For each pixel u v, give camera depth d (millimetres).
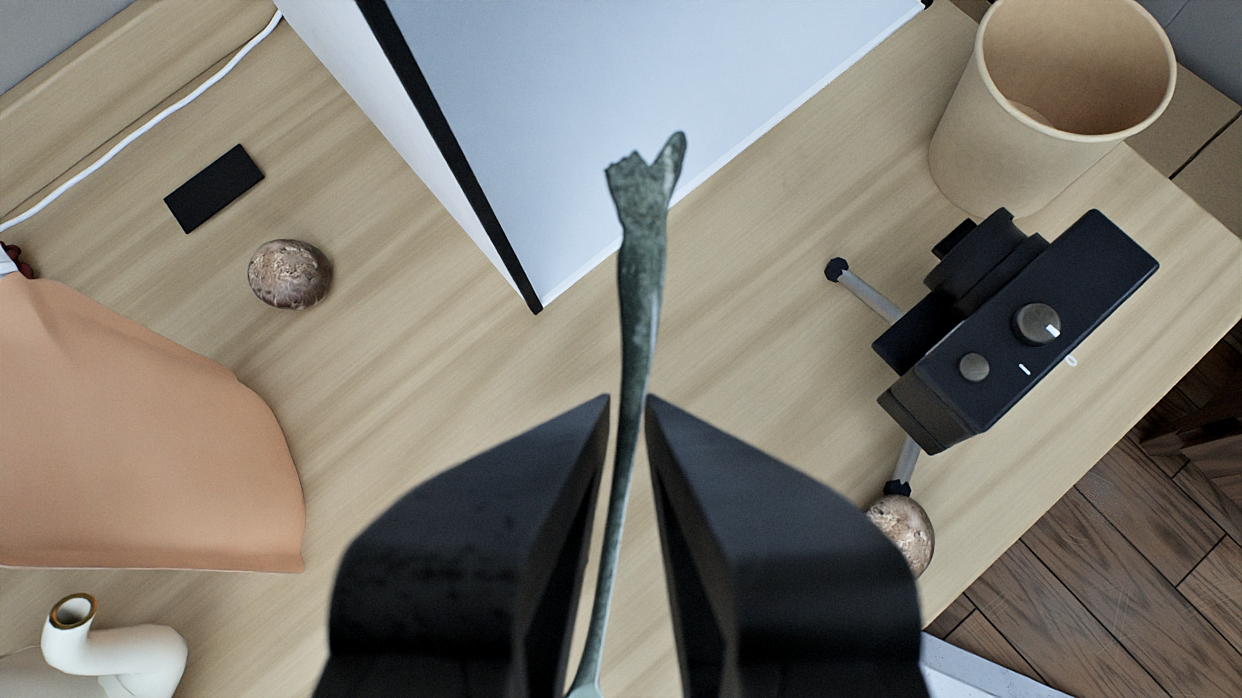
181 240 455
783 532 79
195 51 474
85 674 291
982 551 369
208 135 476
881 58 455
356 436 410
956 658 1032
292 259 410
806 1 466
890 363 351
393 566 71
